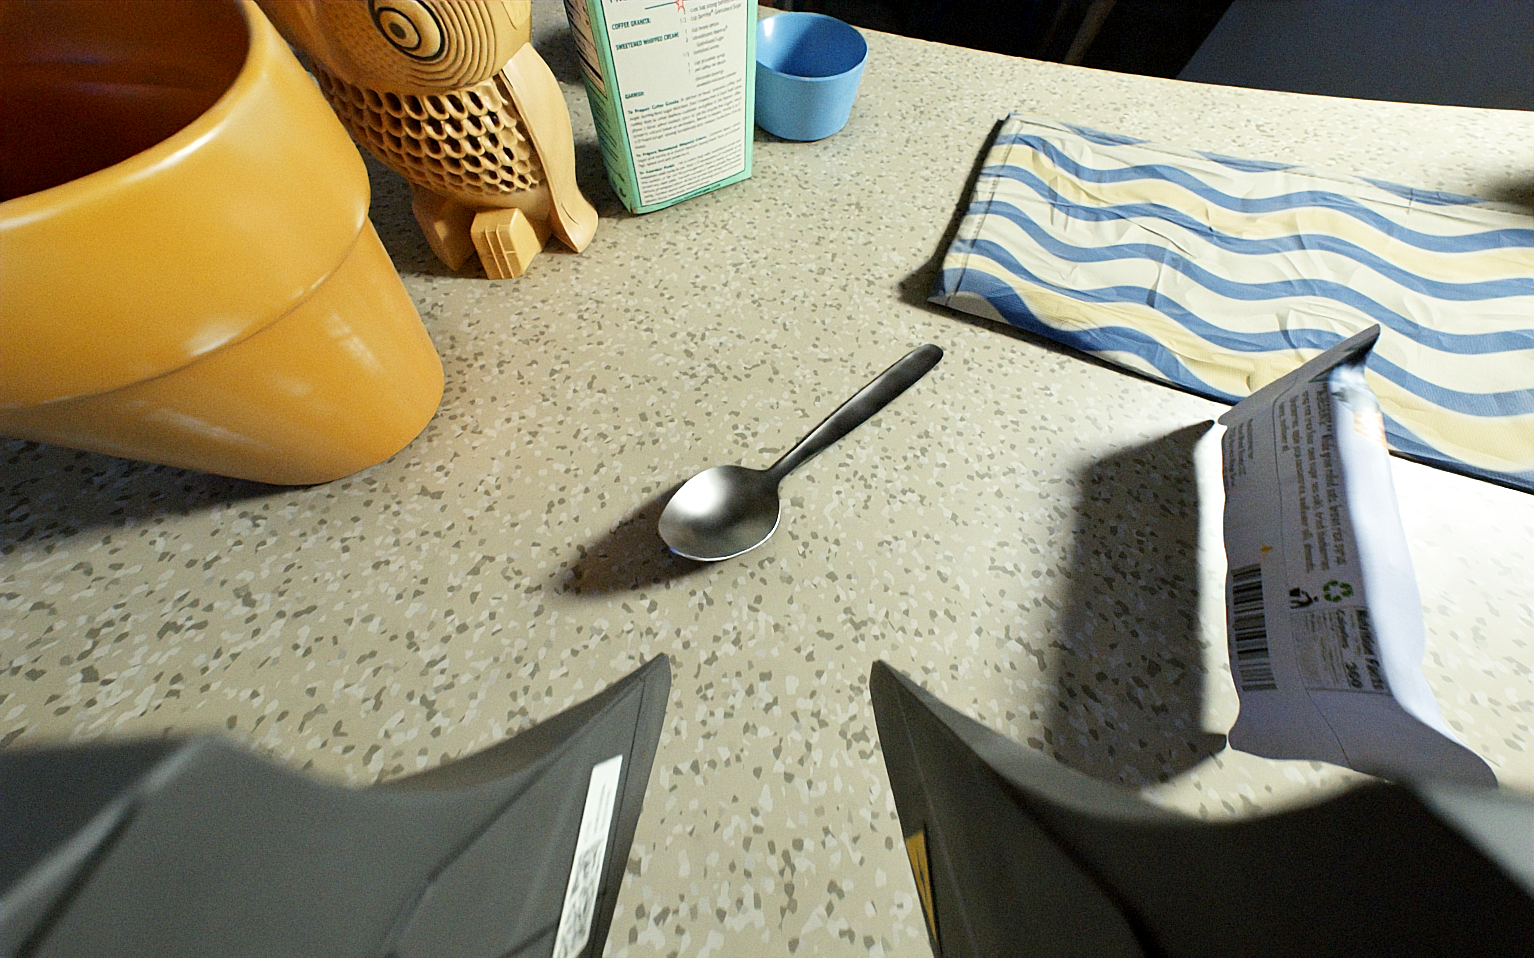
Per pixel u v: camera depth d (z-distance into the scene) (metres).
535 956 0.069
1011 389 0.254
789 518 0.213
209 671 0.178
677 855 0.158
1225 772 0.177
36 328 0.109
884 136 0.360
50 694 0.175
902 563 0.206
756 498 0.216
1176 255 0.302
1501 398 0.257
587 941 0.086
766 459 0.227
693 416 0.237
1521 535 0.227
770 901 0.154
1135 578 0.208
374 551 0.199
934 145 0.357
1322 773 0.180
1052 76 0.406
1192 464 0.236
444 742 0.170
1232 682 0.191
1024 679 0.187
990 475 0.229
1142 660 0.193
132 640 0.183
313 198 0.137
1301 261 0.302
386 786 0.057
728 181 0.319
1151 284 0.290
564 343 0.255
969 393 0.251
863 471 0.227
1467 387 0.260
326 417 0.177
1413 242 0.311
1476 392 0.258
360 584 0.193
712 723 0.175
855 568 0.204
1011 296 0.268
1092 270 0.294
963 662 0.189
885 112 0.375
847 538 0.210
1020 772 0.068
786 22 0.355
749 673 0.183
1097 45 2.371
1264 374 0.260
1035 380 0.257
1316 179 0.336
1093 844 0.050
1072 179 0.336
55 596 0.189
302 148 0.135
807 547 0.207
